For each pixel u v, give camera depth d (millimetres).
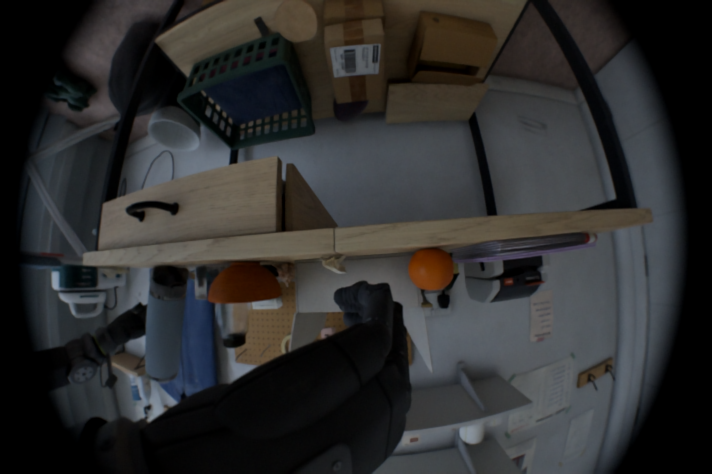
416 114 754
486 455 555
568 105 796
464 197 786
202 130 951
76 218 671
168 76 536
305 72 605
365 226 217
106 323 871
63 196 626
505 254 213
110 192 307
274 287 288
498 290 428
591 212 194
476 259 248
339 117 760
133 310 323
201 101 788
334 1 383
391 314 78
